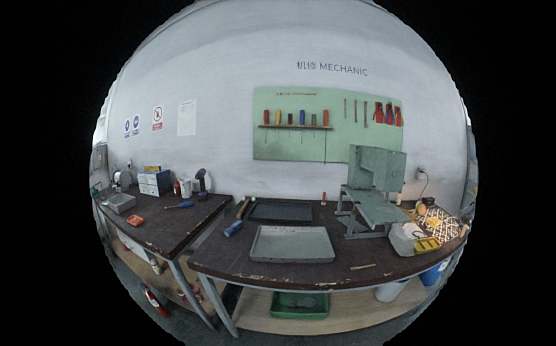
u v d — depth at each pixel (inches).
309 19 33.94
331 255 22.16
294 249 24.33
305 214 36.62
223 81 41.52
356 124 40.12
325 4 30.78
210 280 21.43
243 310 32.80
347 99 38.88
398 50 32.24
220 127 44.73
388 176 19.95
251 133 44.29
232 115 43.64
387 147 40.35
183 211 34.86
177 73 41.67
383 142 40.20
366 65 36.17
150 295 22.92
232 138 45.11
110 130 50.92
